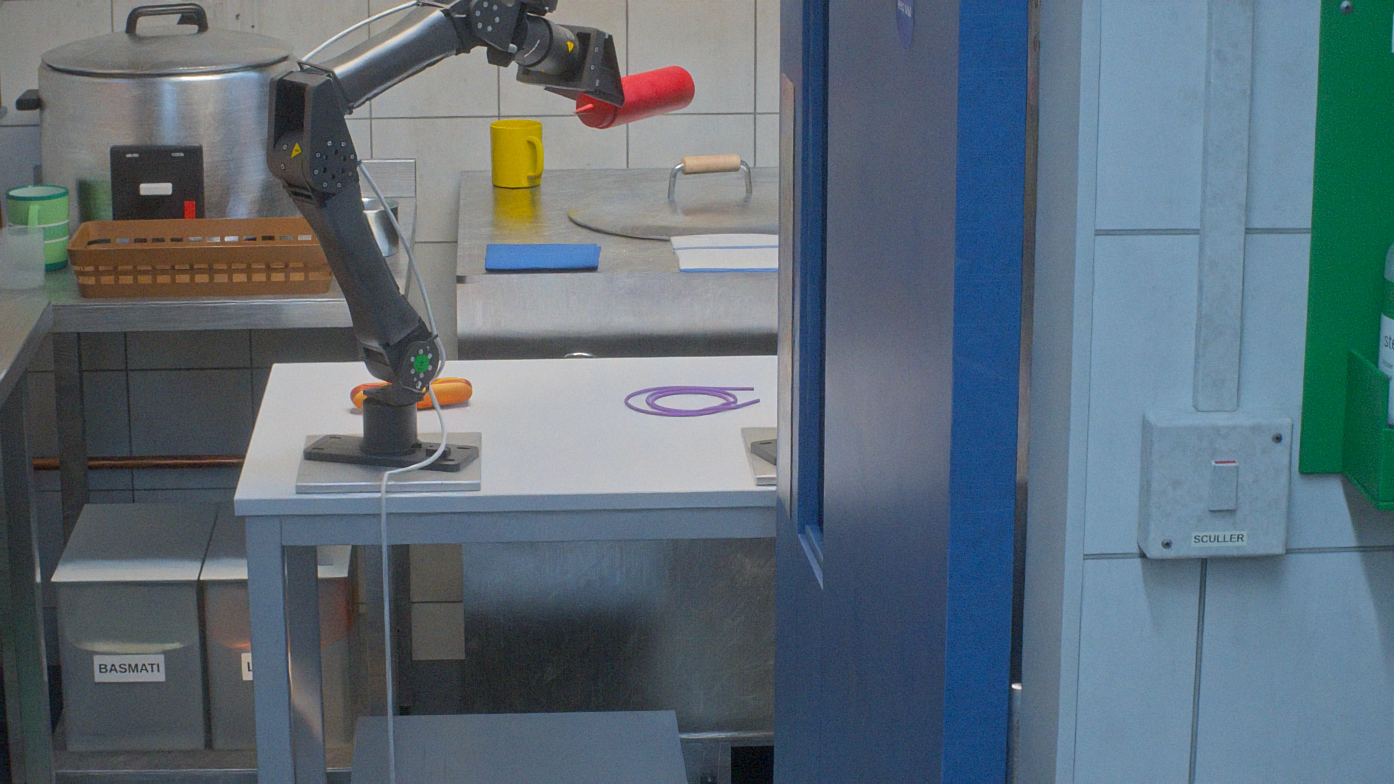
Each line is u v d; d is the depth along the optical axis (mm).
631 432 3413
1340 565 1763
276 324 3848
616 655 3947
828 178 2372
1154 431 1699
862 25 2173
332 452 3249
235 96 4042
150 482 4651
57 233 4003
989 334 1843
